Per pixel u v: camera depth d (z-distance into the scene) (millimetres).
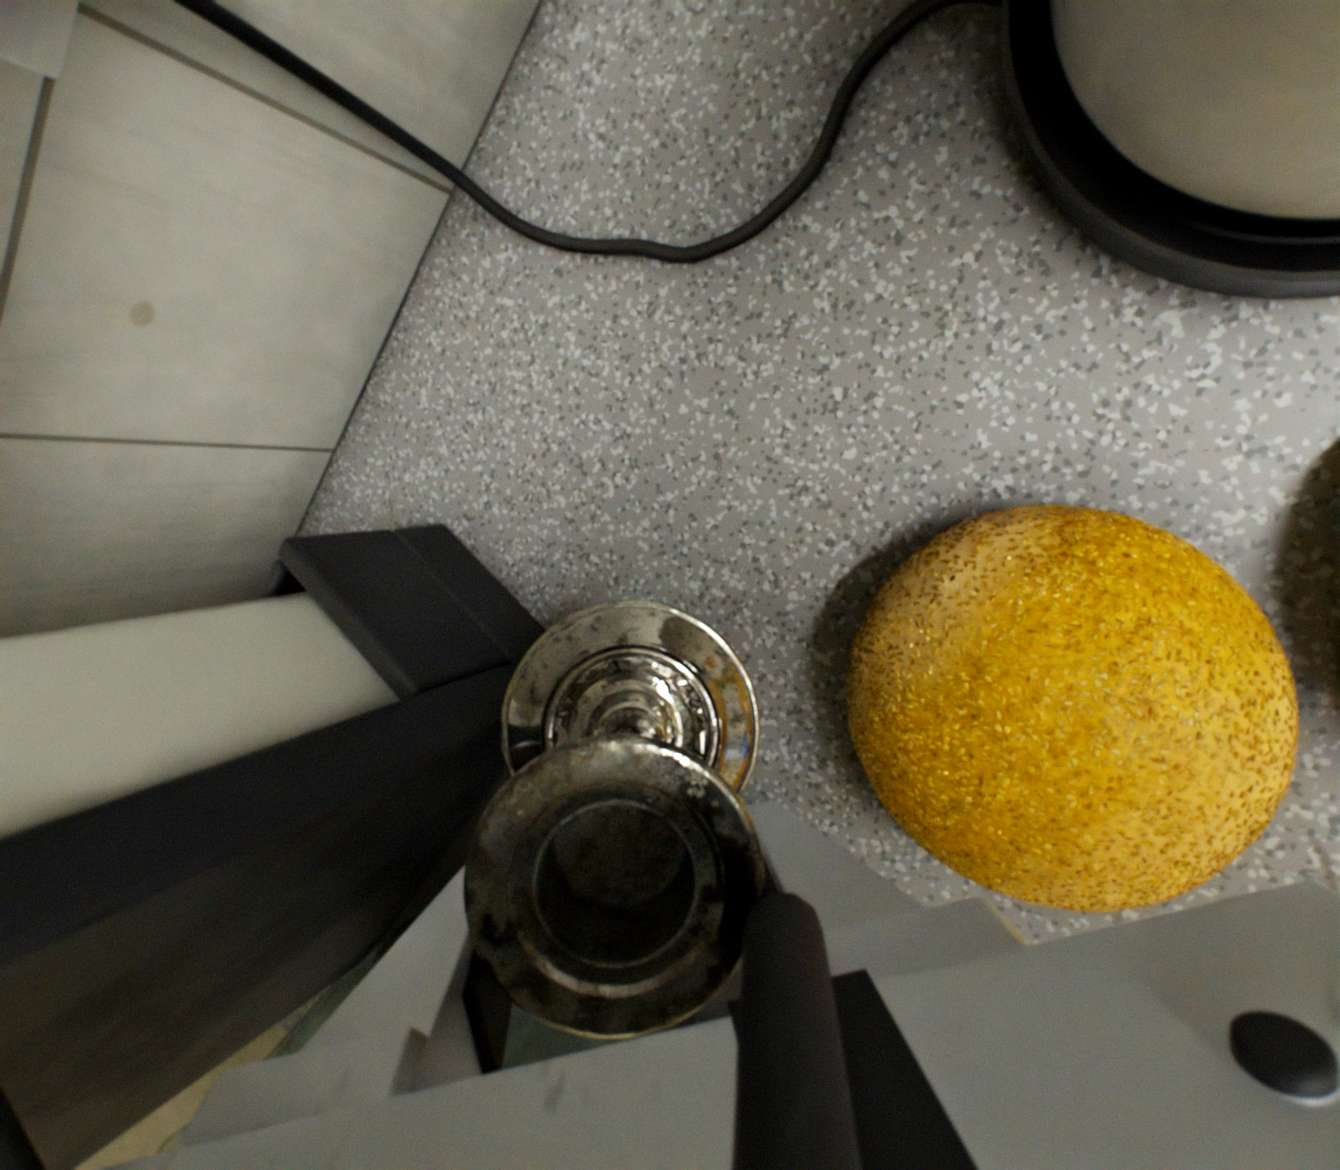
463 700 272
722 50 272
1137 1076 51
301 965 294
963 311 247
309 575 280
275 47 232
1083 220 217
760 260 276
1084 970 61
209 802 187
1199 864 188
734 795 101
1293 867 226
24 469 278
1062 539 199
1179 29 143
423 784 251
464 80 300
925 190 247
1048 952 64
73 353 263
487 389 342
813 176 258
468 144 322
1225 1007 56
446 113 304
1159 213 209
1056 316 235
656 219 293
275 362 326
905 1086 51
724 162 277
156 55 222
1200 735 177
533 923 101
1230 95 148
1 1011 153
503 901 99
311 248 302
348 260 318
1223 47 139
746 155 273
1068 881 198
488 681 288
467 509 357
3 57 198
